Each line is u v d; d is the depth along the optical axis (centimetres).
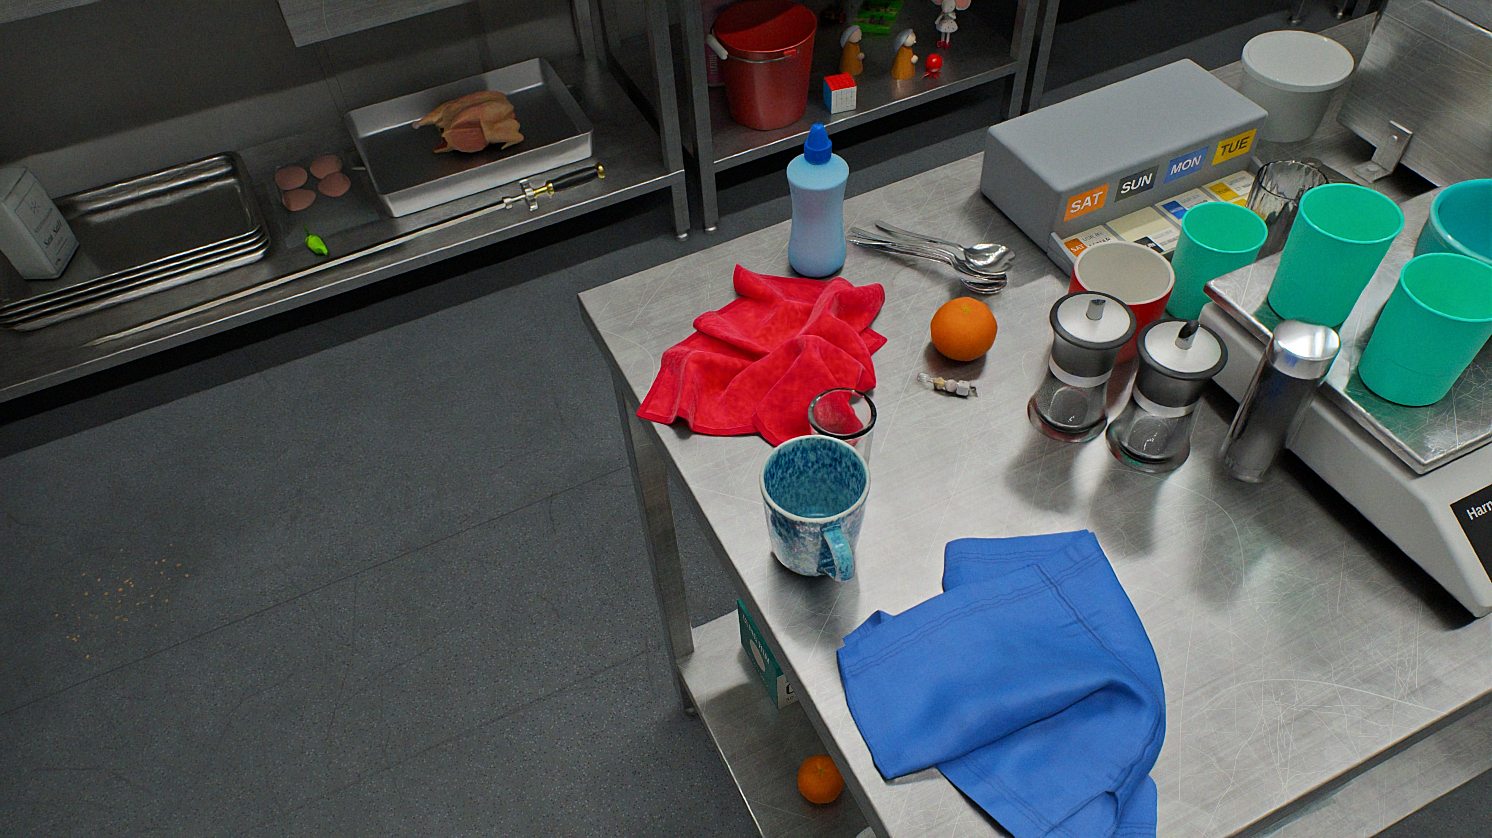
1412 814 145.6
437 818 171.1
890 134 284.5
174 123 251.3
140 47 237.6
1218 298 96.5
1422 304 80.1
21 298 212.6
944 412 102.1
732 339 106.4
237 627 195.8
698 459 99.8
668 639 161.7
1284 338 84.8
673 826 168.4
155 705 186.5
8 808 176.0
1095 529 92.7
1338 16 308.6
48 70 233.0
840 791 147.7
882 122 288.2
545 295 250.0
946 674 83.1
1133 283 105.6
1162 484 95.4
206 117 253.5
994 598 87.6
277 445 223.8
